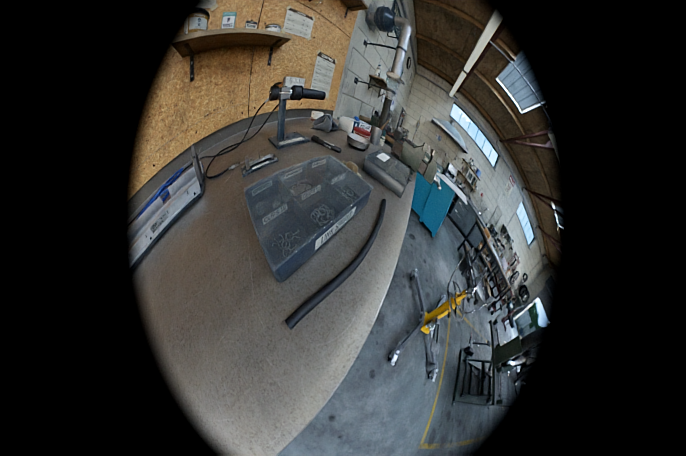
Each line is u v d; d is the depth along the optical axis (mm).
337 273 152
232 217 141
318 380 69
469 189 2405
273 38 186
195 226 88
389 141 1253
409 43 1080
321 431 220
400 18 306
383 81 1008
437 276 1373
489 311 919
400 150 567
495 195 1547
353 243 188
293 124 563
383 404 409
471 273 437
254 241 137
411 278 1246
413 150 509
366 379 567
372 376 586
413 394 427
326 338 100
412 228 1891
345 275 142
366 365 647
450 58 838
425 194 1928
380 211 245
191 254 64
